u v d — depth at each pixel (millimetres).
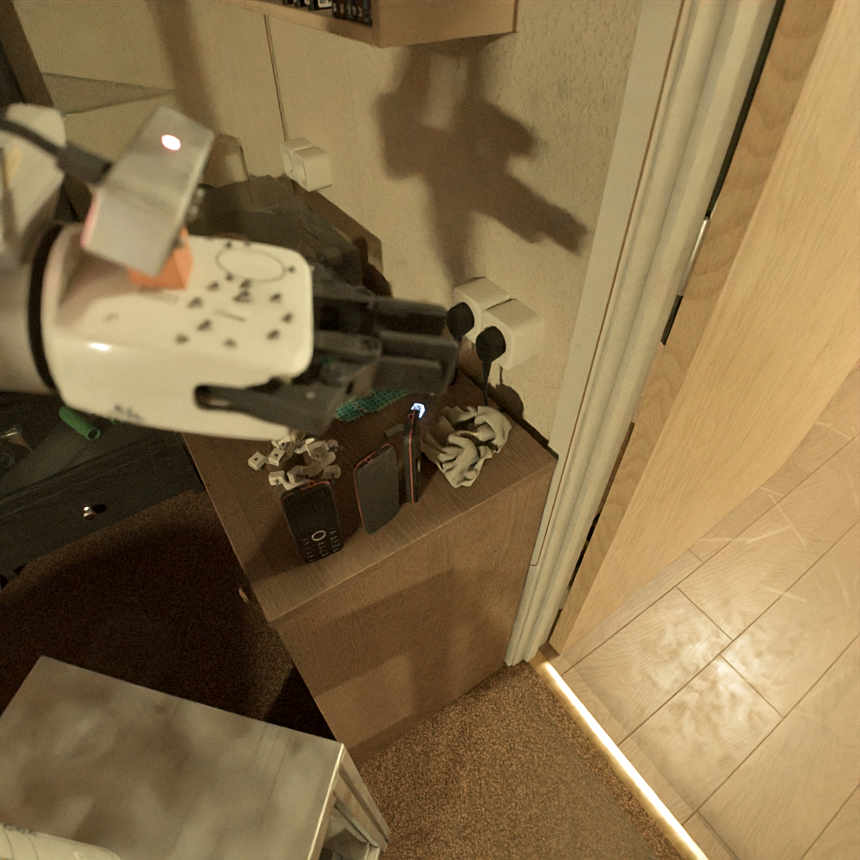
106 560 1496
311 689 744
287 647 630
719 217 527
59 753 500
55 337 194
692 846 1018
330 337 241
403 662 883
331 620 649
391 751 1159
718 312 589
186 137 208
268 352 212
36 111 195
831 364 1187
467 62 584
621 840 1033
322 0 535
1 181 169
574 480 768
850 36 412
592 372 613
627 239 494
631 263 513
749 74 437
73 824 458
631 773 1116
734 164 491
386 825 956
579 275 578
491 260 702
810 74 411
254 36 1063
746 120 465
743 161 483
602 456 740
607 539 928
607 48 436
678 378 657
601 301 554
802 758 1124
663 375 675
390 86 730
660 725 1185
